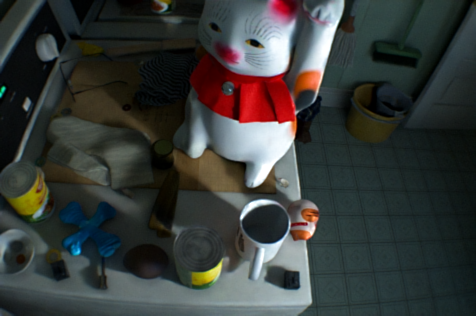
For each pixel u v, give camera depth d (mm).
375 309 1471
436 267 1610
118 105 798
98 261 591
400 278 1566
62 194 658
